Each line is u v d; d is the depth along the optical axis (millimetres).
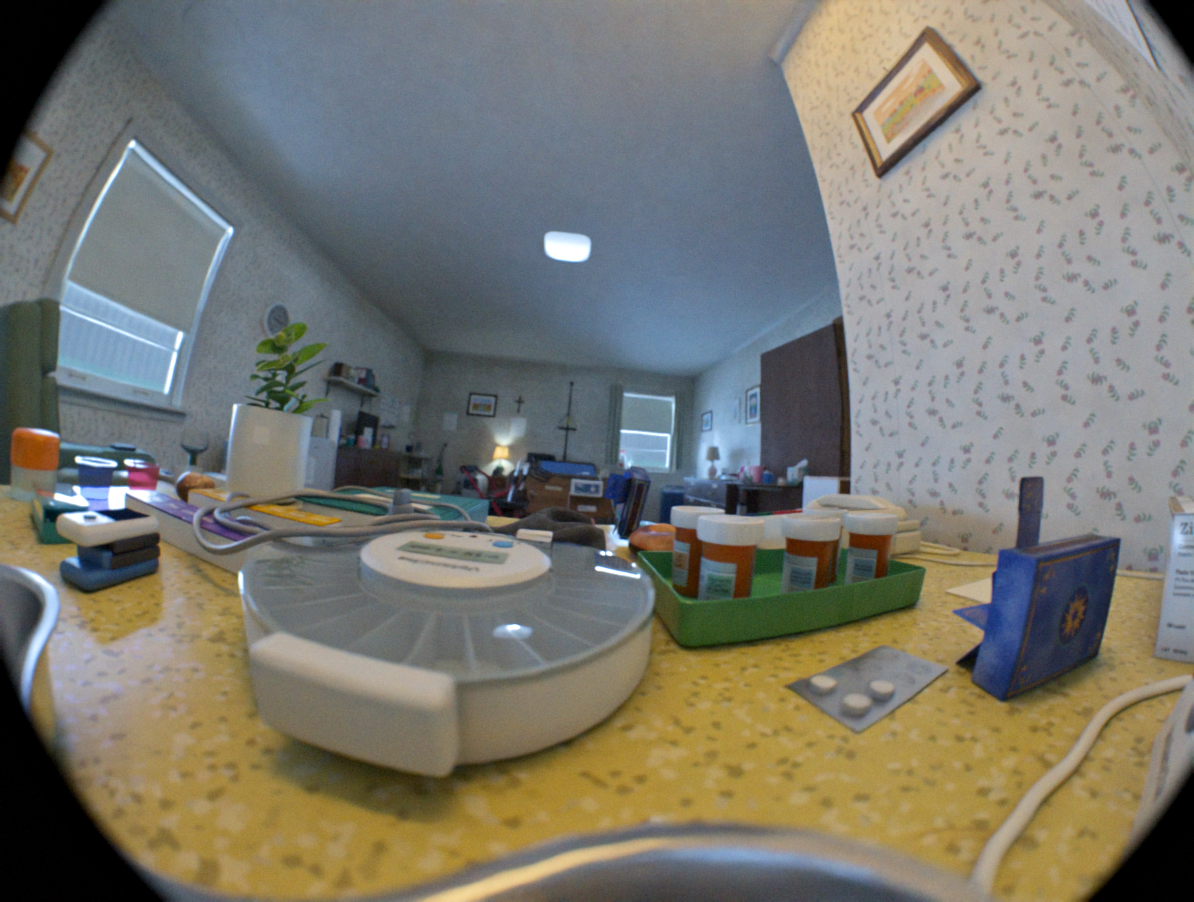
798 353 2718
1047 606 76
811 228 1880
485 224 2104
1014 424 325
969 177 356
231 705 53
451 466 4768
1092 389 211
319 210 1717
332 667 59
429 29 770
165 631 61
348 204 1725
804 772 73
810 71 731
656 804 66
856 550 228
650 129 1347
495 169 1612
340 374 2601
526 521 393
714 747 91
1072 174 185
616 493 458
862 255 647
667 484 5152
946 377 450
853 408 678
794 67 807
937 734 72
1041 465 279
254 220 1390
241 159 1077
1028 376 305
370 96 1011
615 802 66
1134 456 152
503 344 4582
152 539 91
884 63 460
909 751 69
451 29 792
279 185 1387
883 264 588
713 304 3096
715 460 4308
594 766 81
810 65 724
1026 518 100
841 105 637
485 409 4961
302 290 2066
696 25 815
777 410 2917
